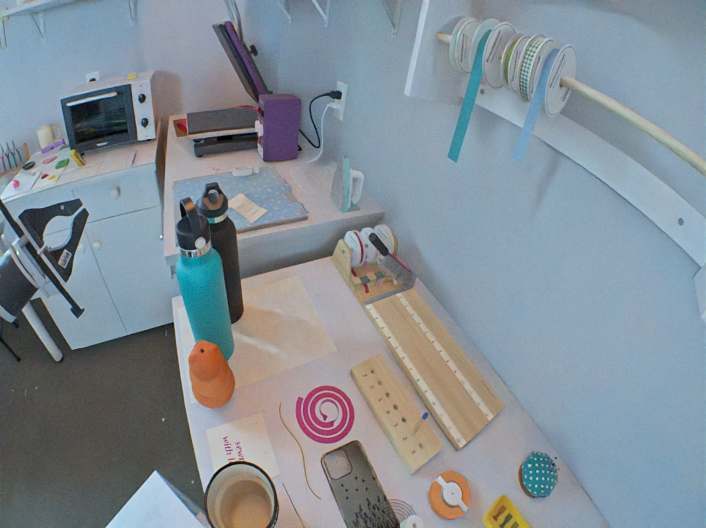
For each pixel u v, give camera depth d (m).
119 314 1.105
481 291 0.600
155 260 1.086
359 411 0.488
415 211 0.741
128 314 1.135
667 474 0.256
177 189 0.731
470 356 0.615
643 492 0.291
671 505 0.239
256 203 0.741
